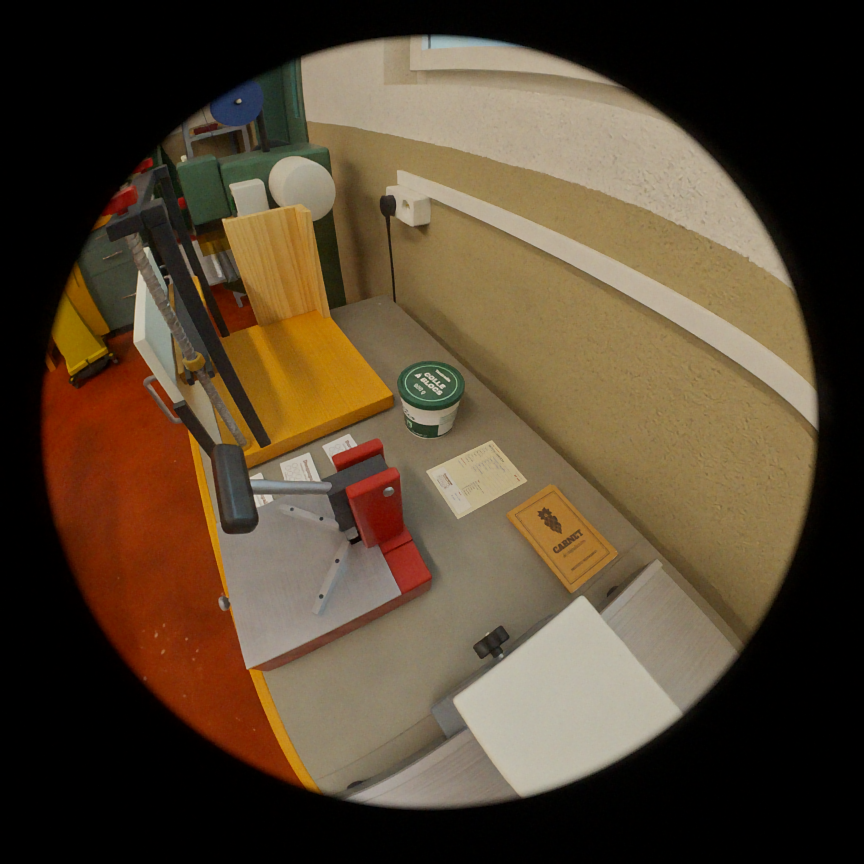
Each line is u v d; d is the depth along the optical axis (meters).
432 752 0.282
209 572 1.277
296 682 0.387
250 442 0.573
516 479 0.595
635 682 0.237
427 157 0.675
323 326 0.815
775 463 0.356
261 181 0.771
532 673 0.245
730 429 0.397
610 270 0.446
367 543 0.421
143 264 0.318
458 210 0.671
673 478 0.500
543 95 0.408
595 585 0.476
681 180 0.326
